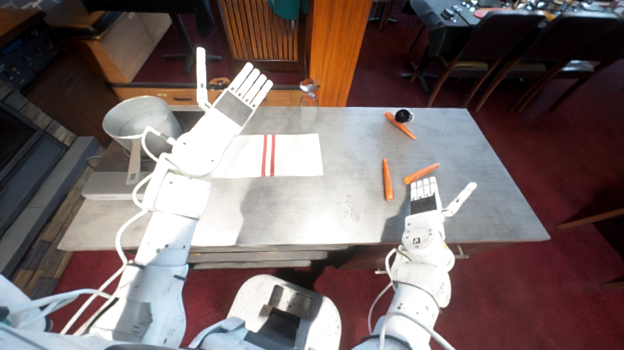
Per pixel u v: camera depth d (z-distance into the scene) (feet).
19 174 3.829
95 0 4.428
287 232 2.028
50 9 5.027
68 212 4.411
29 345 0.267
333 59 5.408
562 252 4.948
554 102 8.060
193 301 4.138
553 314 4.258
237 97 1.545
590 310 4.323
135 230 1.981
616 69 9.571
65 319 3.907
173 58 6.548
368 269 4.580
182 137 1.199
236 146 2.561
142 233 1.969
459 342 3.952
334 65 5.549
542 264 4.782
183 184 1.227
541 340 4.018
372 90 8.019
